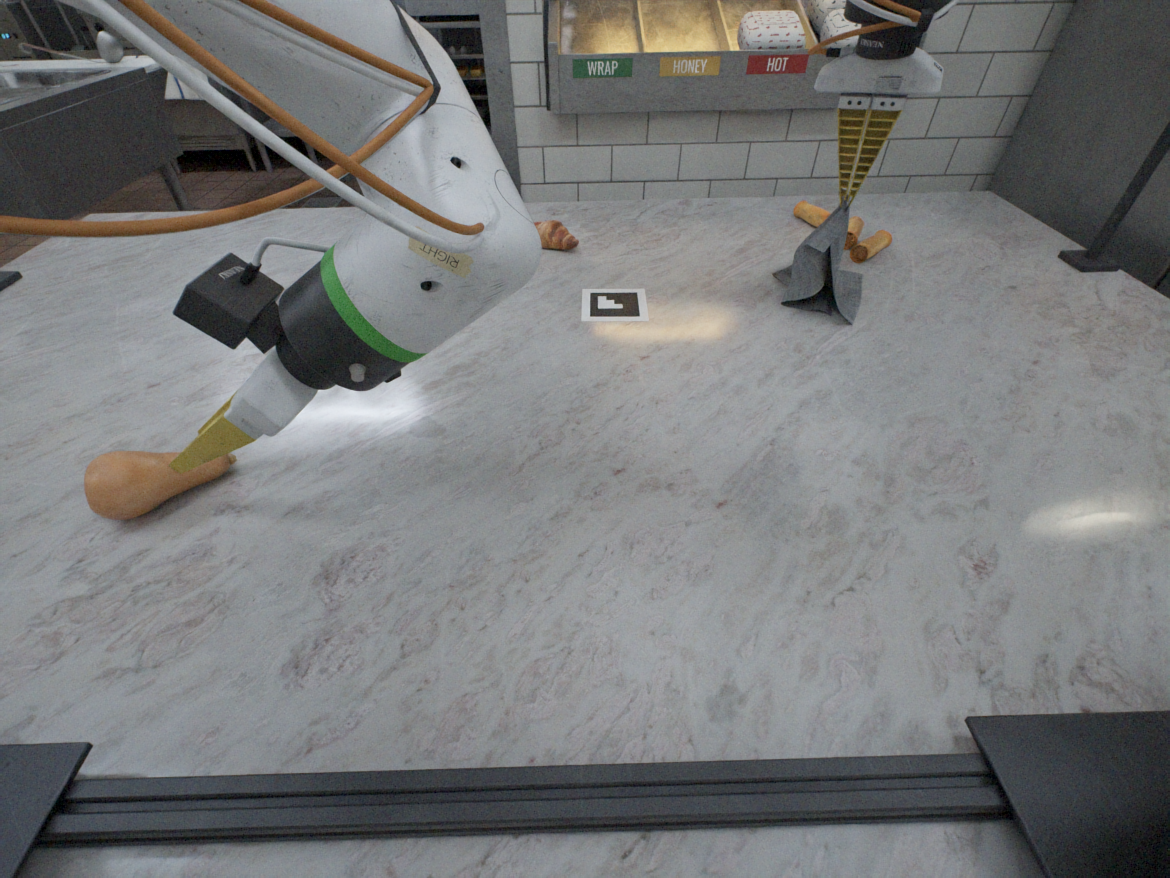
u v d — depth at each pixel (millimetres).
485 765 377
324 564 500
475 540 517
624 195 1307
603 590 476
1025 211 1191
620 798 335
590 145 1233
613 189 1297
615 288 878
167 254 1003
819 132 1220
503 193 371
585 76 1115
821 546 506
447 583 484
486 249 361
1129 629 441
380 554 507
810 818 341
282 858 341
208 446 466
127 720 403
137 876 336
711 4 1257
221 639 448
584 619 456
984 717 360
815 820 341
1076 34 1063
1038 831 315
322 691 416
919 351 734
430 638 446
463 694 413
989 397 660
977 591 469
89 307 862
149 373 727
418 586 482
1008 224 1038
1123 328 767
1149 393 661
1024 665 421
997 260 928
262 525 535
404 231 270
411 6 3053
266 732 395
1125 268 976
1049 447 596
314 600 473
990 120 1207
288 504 554
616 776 344
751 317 805
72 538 527
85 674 429
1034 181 1166
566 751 383
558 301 850
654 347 752
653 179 1283
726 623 451
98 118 1483
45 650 444
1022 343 744
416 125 363
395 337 399
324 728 397
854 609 458
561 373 711
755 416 642
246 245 1026
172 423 651
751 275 903
